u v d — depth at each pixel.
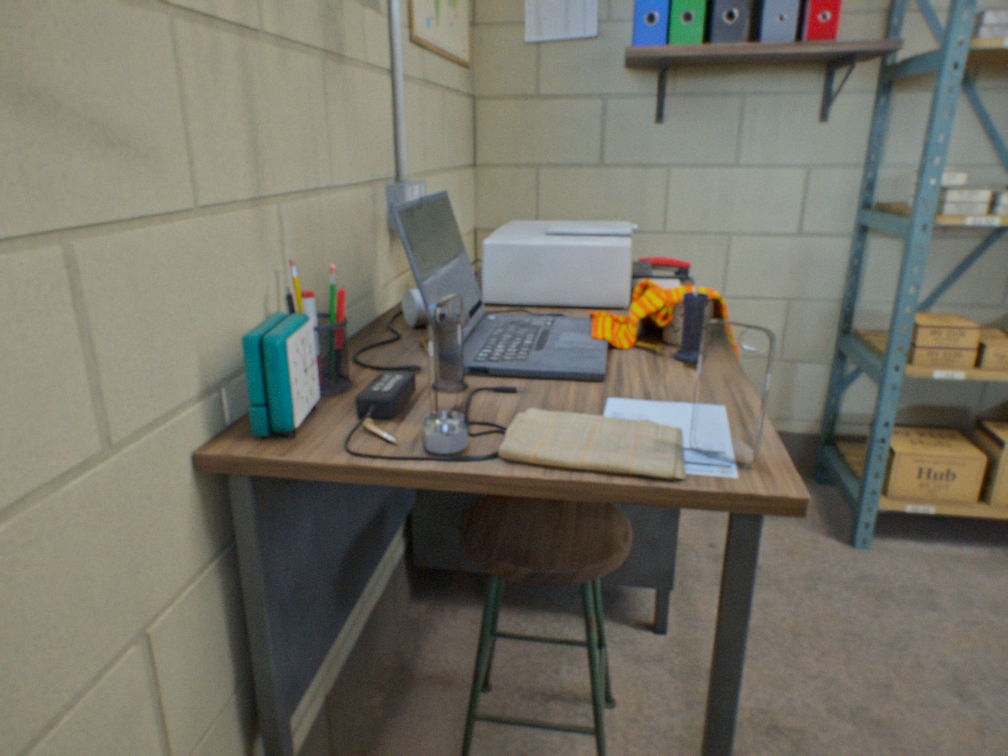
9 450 0.559
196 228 0.790
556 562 1.091
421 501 1.648
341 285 0.967
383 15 1.361
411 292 1.302
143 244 0.703
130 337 0.691
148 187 0.707
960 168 2.055
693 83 2.101
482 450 0.798
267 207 0.948
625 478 0.731
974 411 2.263
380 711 1.435
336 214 1.183
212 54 0.806
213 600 0.866
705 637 1.645
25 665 0.587
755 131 2.114
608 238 1.473
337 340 0.956
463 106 2.084
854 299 2.210
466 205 2.198
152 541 0.743
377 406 0.881
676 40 1.814
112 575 0.685
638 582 1.619
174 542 0.781
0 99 0.535
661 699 1.463
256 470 0.792
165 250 0.738
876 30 1.983
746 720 1.410
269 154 0.948
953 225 2.105
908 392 2.279
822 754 1.333
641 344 1.186
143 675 0.742
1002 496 1.919
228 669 0.912
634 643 1.626
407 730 1.389
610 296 1.443
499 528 1.187
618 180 2.223
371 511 1.328
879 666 1.554
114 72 0.652
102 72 0.637
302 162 1.048
